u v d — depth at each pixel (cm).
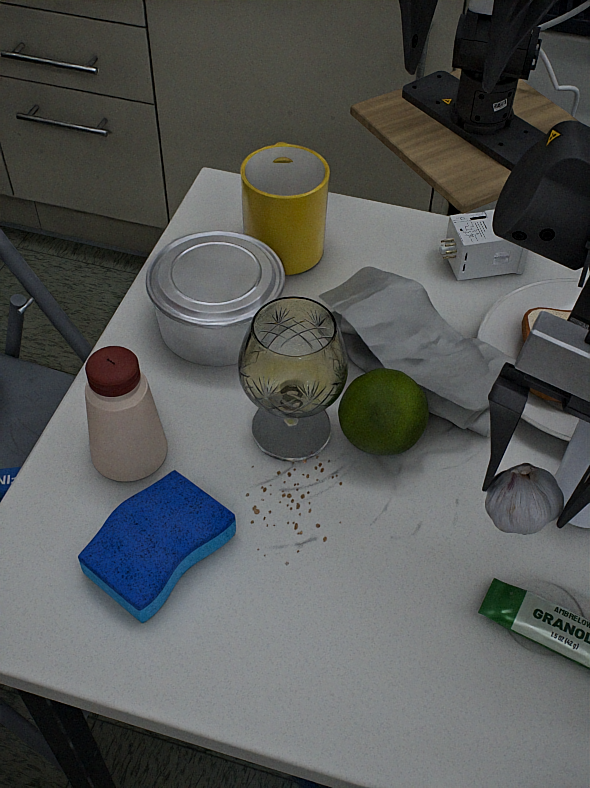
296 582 65.4
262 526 68.4
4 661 61.1
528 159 50.4
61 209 194.2
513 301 82.3
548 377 44.8
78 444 73.0
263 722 58.8
